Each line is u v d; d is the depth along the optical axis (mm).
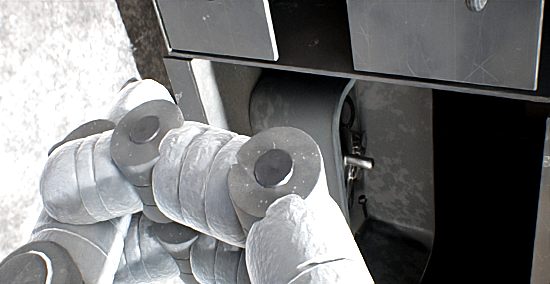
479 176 1351
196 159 121
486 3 326
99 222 143
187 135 126
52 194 133
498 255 1157
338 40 464
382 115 887
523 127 1442
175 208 125
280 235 101
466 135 1482
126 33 574
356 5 381
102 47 548
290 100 574
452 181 1361
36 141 497
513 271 1118
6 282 124
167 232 150
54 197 133
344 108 858
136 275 155
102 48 549
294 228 101
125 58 577
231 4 452
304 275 94
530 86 338
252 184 112
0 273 127
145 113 137
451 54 358
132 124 135
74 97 527
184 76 541
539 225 375
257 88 617
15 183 484
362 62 404
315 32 488
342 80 558
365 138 885
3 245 481
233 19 460
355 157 711
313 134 556
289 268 96
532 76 333
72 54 518
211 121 563
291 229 101
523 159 1357
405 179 932
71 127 528
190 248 149
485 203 1278
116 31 562
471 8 295
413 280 918
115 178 131
